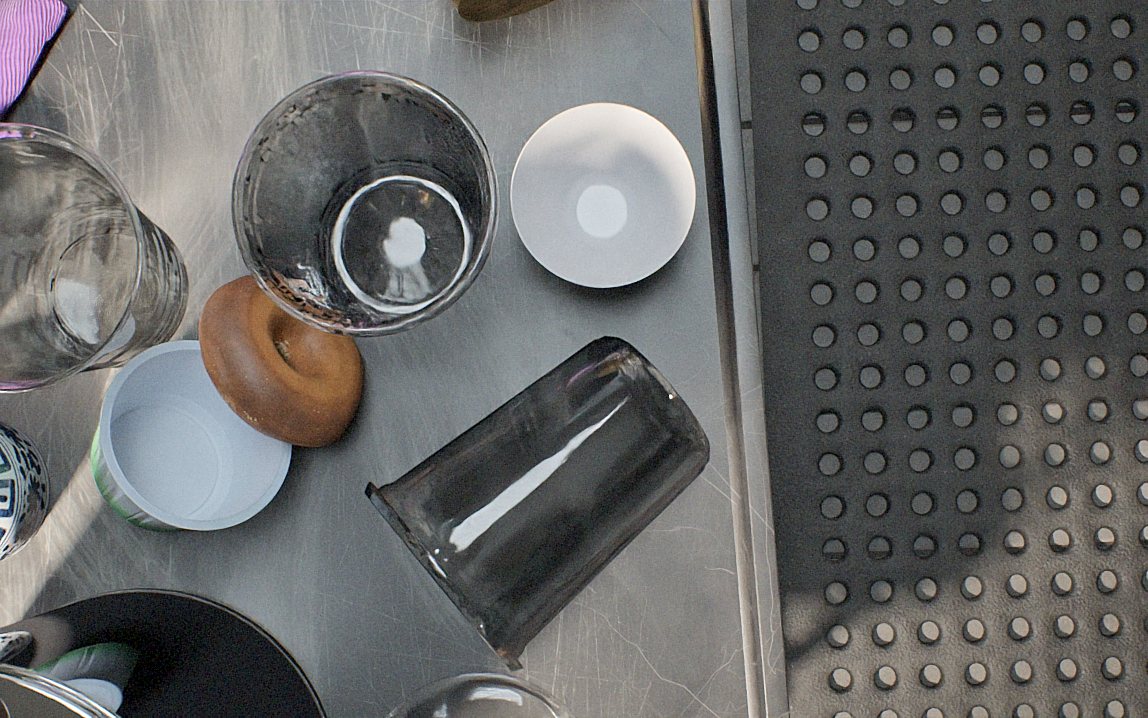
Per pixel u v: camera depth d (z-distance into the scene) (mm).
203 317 716
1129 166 1614
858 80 1631
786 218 1611
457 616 781
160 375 749
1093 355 1607
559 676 780
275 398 704
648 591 782
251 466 763
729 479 784
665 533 783
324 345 752
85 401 786
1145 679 1590
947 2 1623
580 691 779
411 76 793
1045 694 1590
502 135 791
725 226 766
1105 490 1612
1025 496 1601
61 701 525
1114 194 1612
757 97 1624
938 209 1611
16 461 739
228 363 702
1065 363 1605
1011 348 1605
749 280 760
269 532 783
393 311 787
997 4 1620
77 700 529
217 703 631
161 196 790
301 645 781
